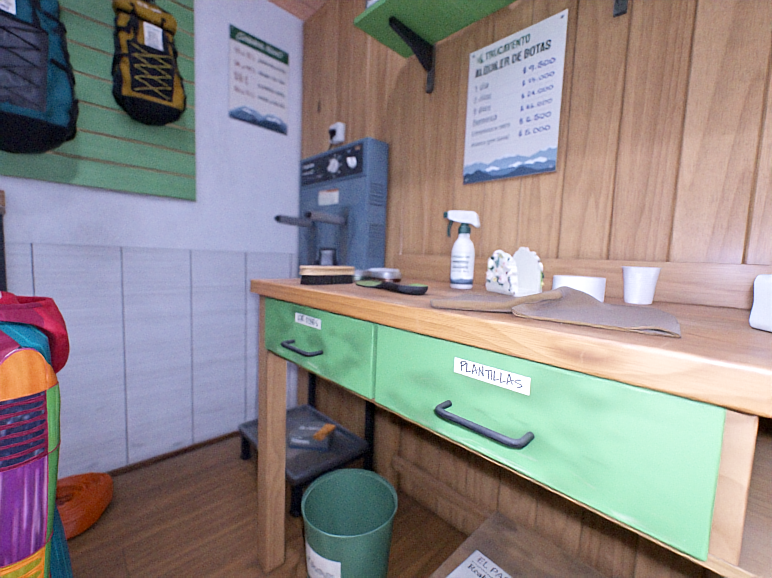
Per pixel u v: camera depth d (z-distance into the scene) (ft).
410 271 4.271
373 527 3.363
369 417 4.775
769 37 2.135
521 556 2.944
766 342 1.184
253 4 5.381
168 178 4.738
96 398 4.453
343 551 2.636
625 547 2.778
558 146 3.041
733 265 2.236
